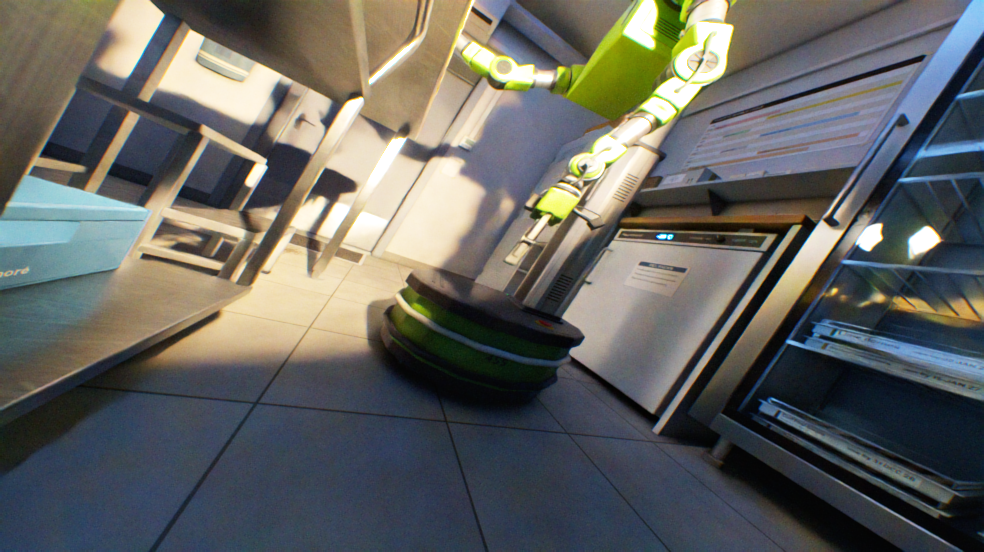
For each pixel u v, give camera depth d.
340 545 0.261
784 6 1.560
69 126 1.585
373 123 2.231
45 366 0.210
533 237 0.502
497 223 2.557
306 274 1.083
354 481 0.328
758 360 0.685
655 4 0.613
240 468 0.297
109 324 0.278
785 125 1.534
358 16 0.295
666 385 0.833
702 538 0.441
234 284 0.480
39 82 0.074
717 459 0.716
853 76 1.383
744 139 1.694
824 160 1.303
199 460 0.290
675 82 0.507
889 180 0.658
